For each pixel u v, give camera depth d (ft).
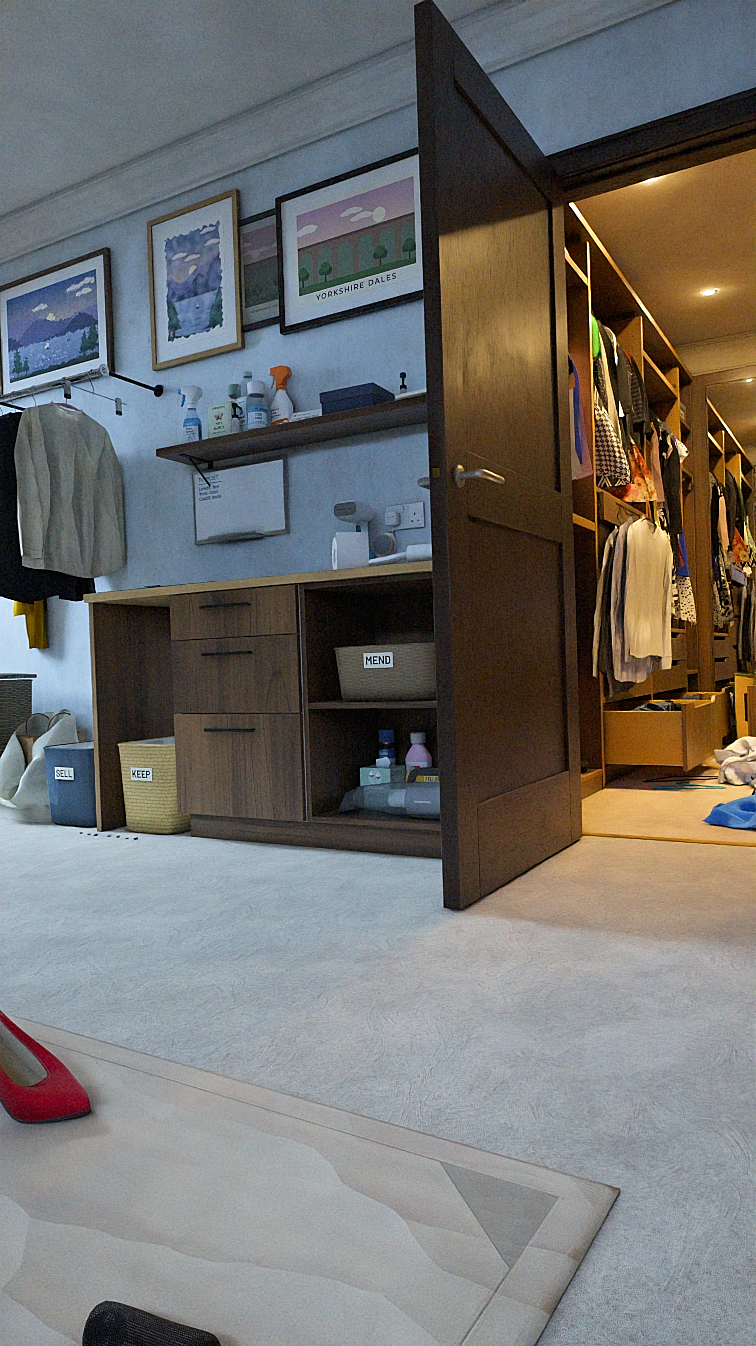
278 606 8.985
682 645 17.649
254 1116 3.626
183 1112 3.677
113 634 10.660
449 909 6.660
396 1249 2.770
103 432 11.752
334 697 9.352
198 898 7.230
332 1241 2.819
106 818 10.501
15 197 12.202
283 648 8.970
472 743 6.784
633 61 8.609
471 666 6.798
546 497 8.336
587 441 12.397
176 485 11.677
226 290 11.097
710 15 8.251
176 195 11.503
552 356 8.675
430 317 6.513
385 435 10.097
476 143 7.182
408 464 9.962
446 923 6.305
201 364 11.405
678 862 7.921
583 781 11.636
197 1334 2.296
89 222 12.249
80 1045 4.377
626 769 13.992
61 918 6.772
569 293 12.460
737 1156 3.264
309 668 8.954
